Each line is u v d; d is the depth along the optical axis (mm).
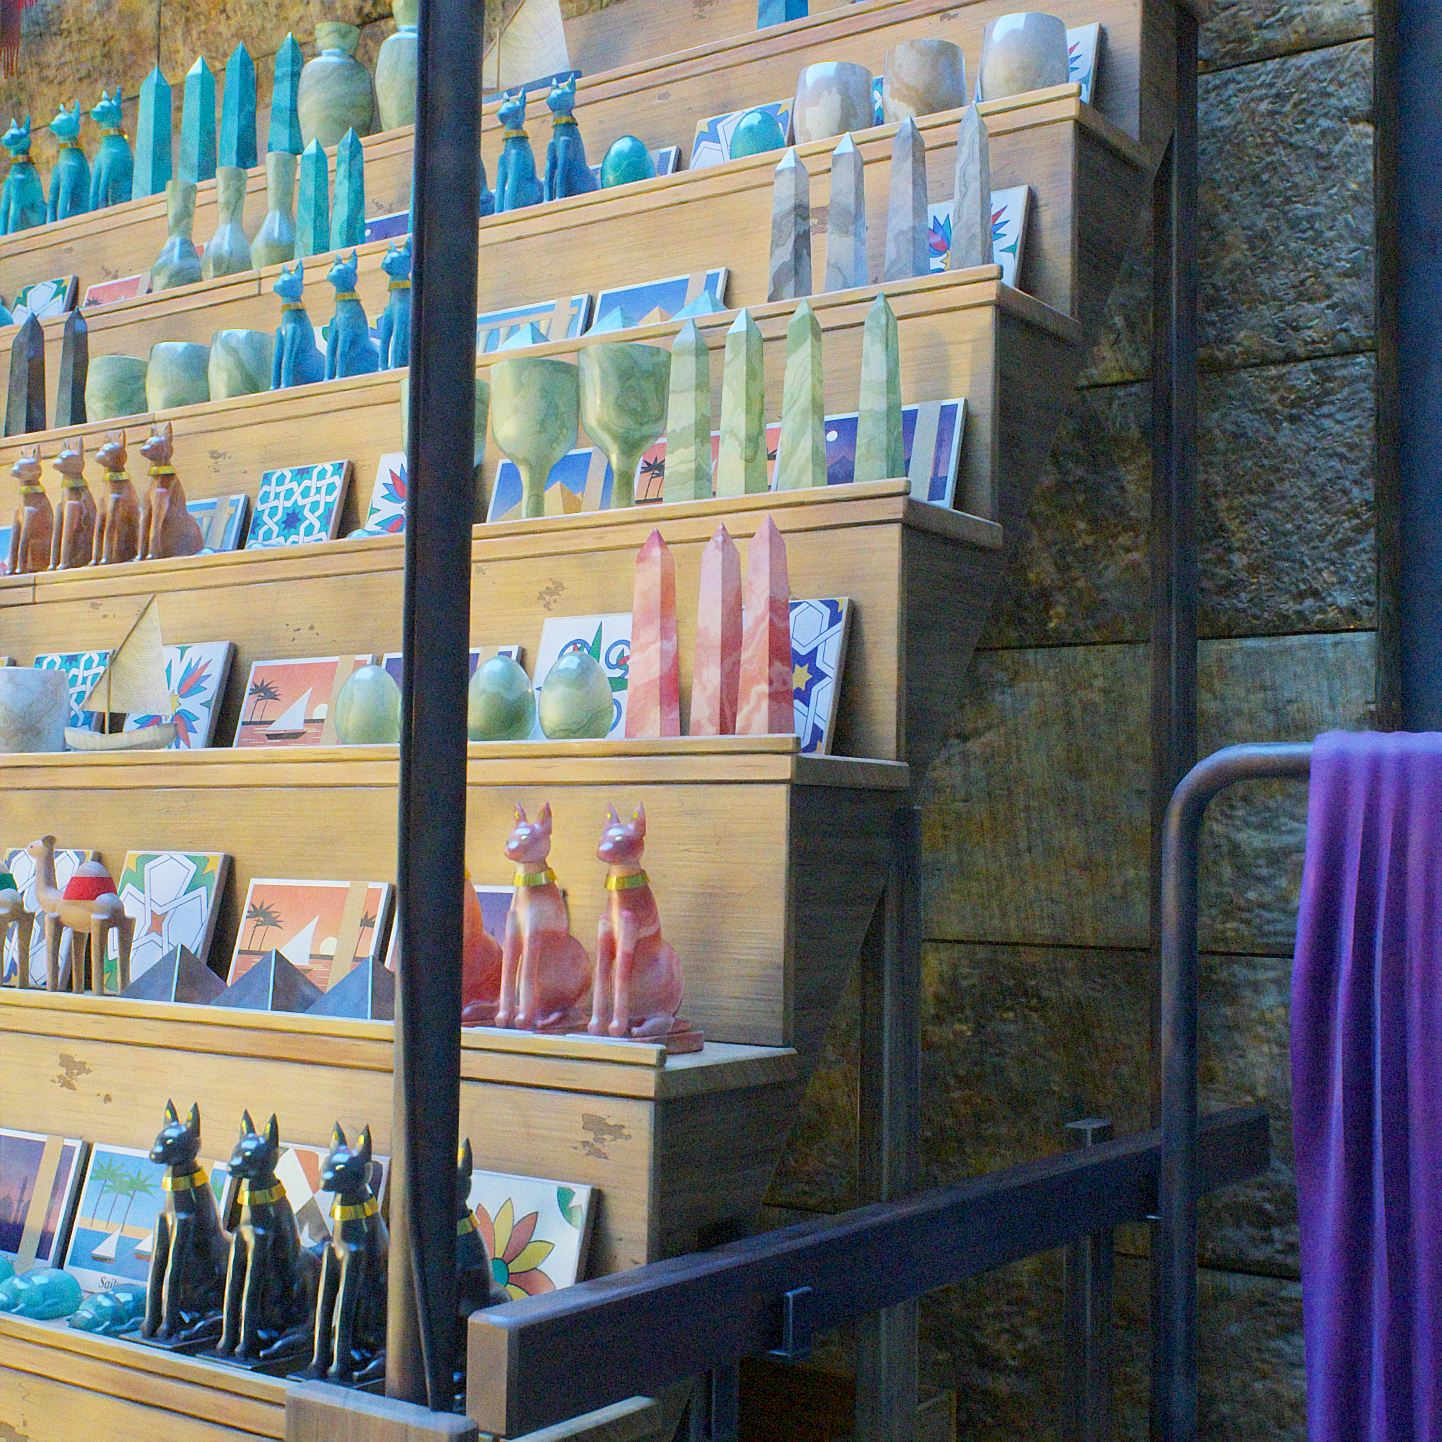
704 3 2238
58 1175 1441
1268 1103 1927
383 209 2318
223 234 2323
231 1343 1174
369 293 2123
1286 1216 1910
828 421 1599
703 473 1552
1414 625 1949
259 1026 1346
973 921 2123
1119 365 2061
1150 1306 1800
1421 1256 1200
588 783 1374
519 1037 1211
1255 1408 1916
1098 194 1706
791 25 1995
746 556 1476
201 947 1551
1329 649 1916
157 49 3013
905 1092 1403
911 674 1423
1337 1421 1218
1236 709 1967
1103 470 2065
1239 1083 1945
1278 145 1975
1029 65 1700
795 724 1403
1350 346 1926
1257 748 1295
